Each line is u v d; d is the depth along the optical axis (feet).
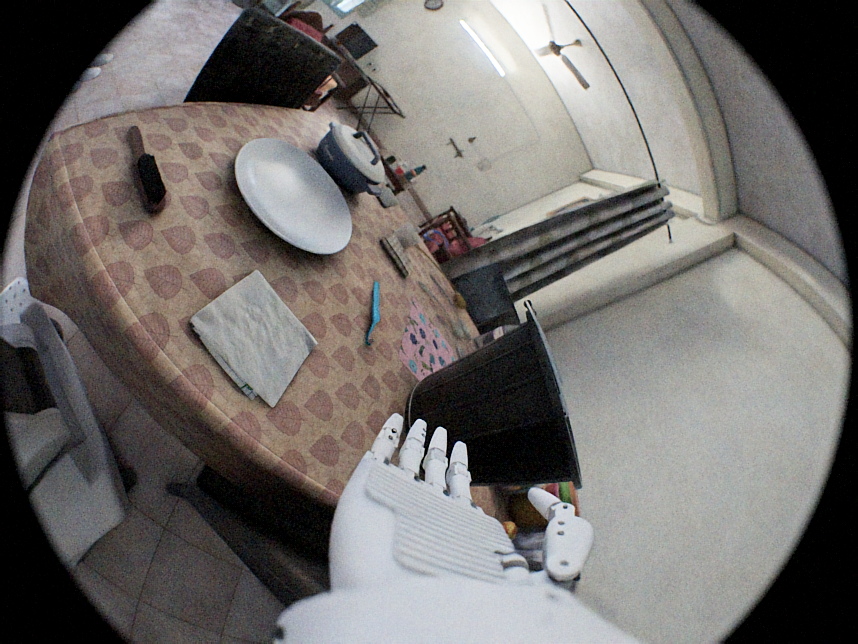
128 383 0.724
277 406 0.857
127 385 0.757
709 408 2.000
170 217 0.619
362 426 1.202
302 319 1.122
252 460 0.713
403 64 8.719
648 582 1.177
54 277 0.318
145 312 0.504
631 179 7.279
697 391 2.277
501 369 1.212
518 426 1.065
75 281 0.353
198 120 0.729
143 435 1.499
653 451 2.268
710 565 0.771
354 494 0.286
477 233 13.040
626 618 0.996
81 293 0.385
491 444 1.140
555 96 8.633
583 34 3.645
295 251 1.211
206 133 0.783
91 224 0.312
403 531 0.222
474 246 9.738
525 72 8.149
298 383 0.982
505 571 0.235
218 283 0.784
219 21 2.604
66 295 0.405
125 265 0.448
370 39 7.436
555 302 5.044
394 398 1.509
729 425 1.634
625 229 4.085
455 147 10.981
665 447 2.181
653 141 4.817
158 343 0.529
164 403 0.659
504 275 5.101
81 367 1.016
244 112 1.045
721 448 1.568
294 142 1.459
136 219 0.484
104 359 0.663
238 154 0.885
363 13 6.390
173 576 0.984
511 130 10.336
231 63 0.718
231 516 0.638
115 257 0.412
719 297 2.719
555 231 4.409
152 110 0.458
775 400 1.157
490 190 12.519
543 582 0.214
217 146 0.850
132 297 0.467
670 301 3.520
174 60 1.721
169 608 0.672
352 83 8.536
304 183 1.392
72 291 0.390
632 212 3.895
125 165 0.405
